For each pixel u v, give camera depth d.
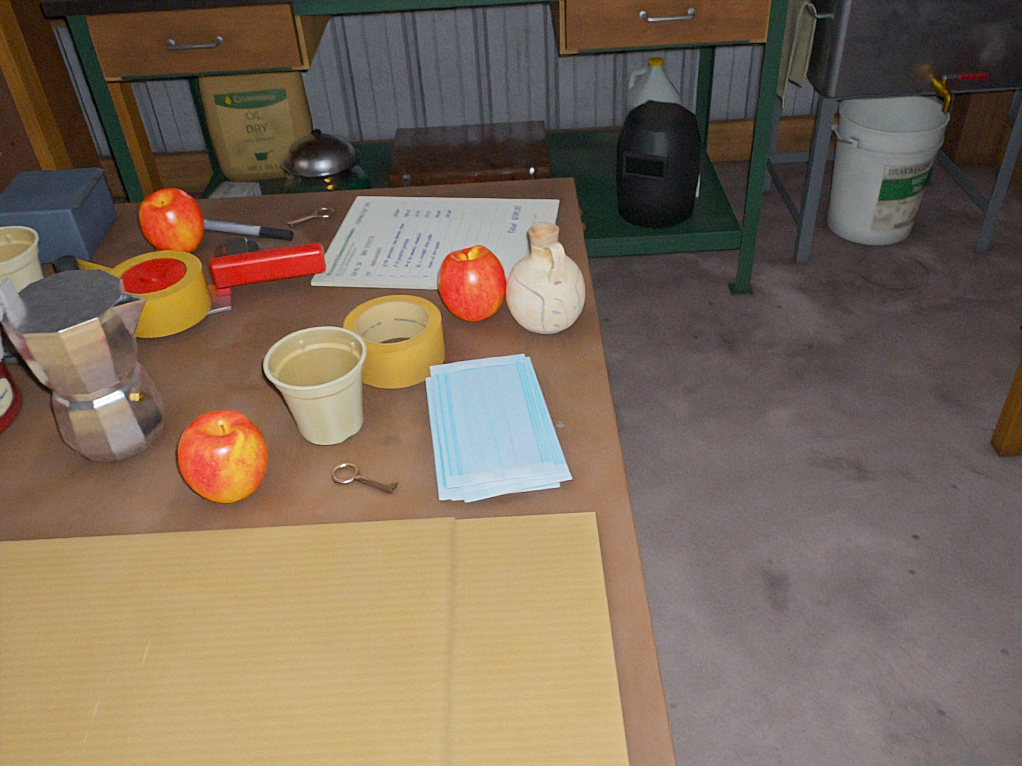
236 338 1.024
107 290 0.810
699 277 2.674
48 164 2.351
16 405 0.938
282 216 1.241
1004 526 1.894
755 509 1.964
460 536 0.772
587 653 0.677
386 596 0.727
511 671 0.668
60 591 0.747
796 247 2.692
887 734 1.555
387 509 0.810
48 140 2.328
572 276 0.967
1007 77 2.369
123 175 2.321
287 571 0.751
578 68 3.059
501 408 0.874
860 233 2.755
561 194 1.250
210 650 0.695
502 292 1.003
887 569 1.823
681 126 2.366
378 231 1.186
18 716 0.660
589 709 0.642
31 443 0.903
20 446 0.900
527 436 0.844
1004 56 2.334
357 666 0.678
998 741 1.535
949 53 2.325
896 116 2.767
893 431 2.130
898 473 2.025
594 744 0.621
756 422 2.177
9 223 1.133
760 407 2.218
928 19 2.270
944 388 2.239
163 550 0.776
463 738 0.629
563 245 1.145
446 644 0.689
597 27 2.104
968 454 2.060
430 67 3.043
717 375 2.321
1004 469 2.019
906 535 1.888
